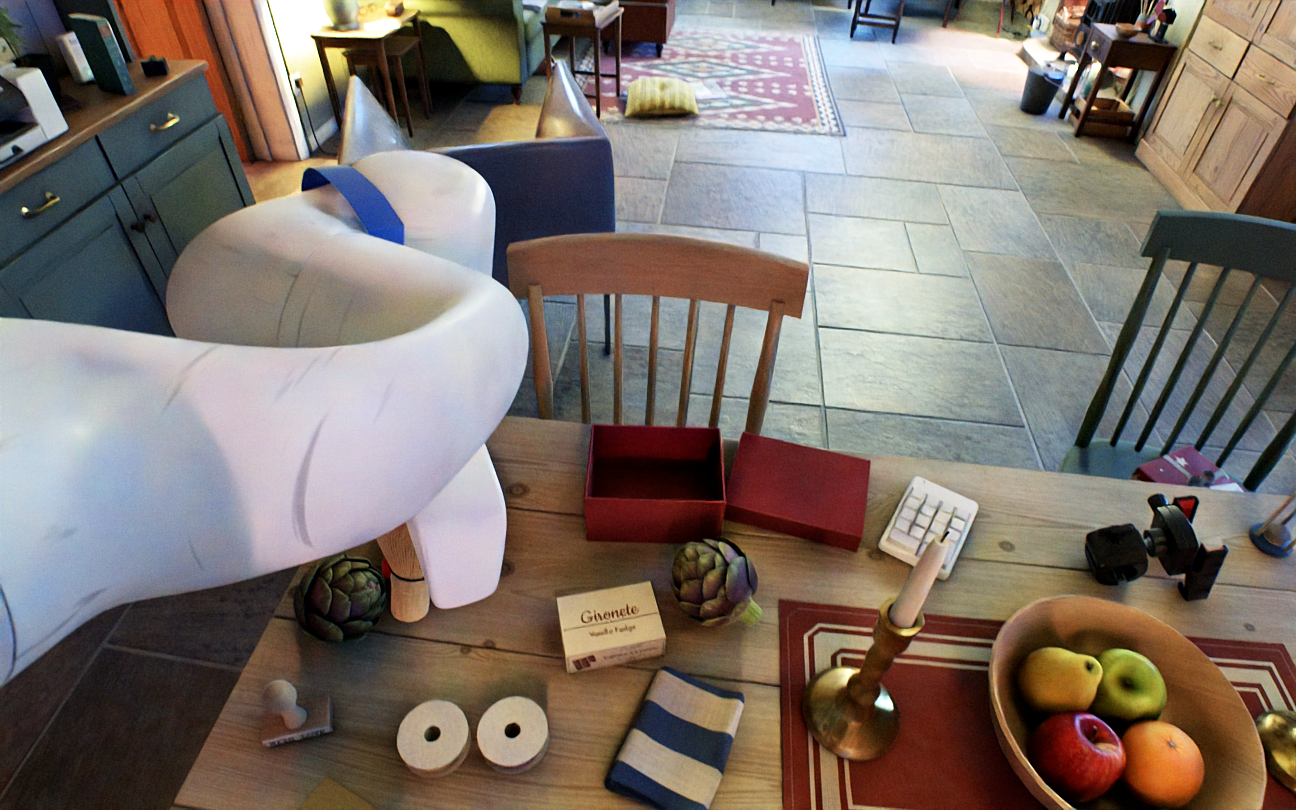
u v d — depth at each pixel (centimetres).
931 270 274.6
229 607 163.1
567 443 98.3
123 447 15.9
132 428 16.0
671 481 93.1
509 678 73.5
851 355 235.1
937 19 549.2
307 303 25.6
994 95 423.4
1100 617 71.4
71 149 164.4
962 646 76.6
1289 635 77.6
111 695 146.6
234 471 17.6
